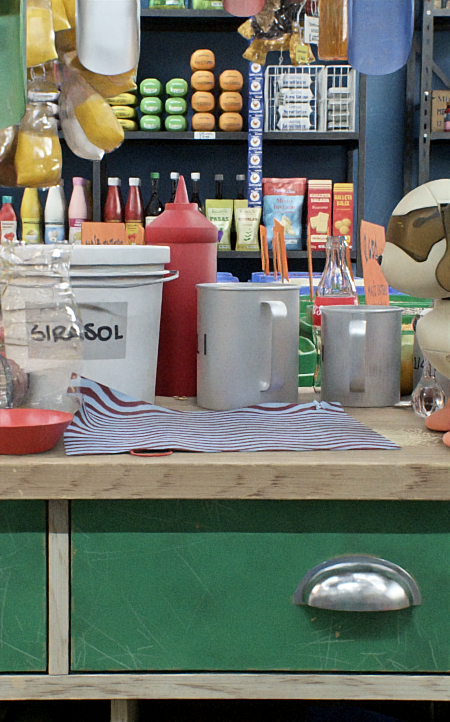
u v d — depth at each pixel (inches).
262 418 50.81
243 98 211.00
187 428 48.22
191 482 41.68
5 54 56.19
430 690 43.58
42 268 50.70
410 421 50.57
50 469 41.59
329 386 54.98
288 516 42.98
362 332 52.90
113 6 56.01
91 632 43.26
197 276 57.02
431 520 43.04
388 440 45.59
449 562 43.17
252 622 43.29
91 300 50.76
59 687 43.44
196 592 43.18
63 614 43.22
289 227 197.95
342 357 54.42
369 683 43.54
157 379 57.63
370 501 42.96
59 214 197.13
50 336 51.04
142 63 210.34
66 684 43.43
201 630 43.30
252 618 43.28
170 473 41.65
